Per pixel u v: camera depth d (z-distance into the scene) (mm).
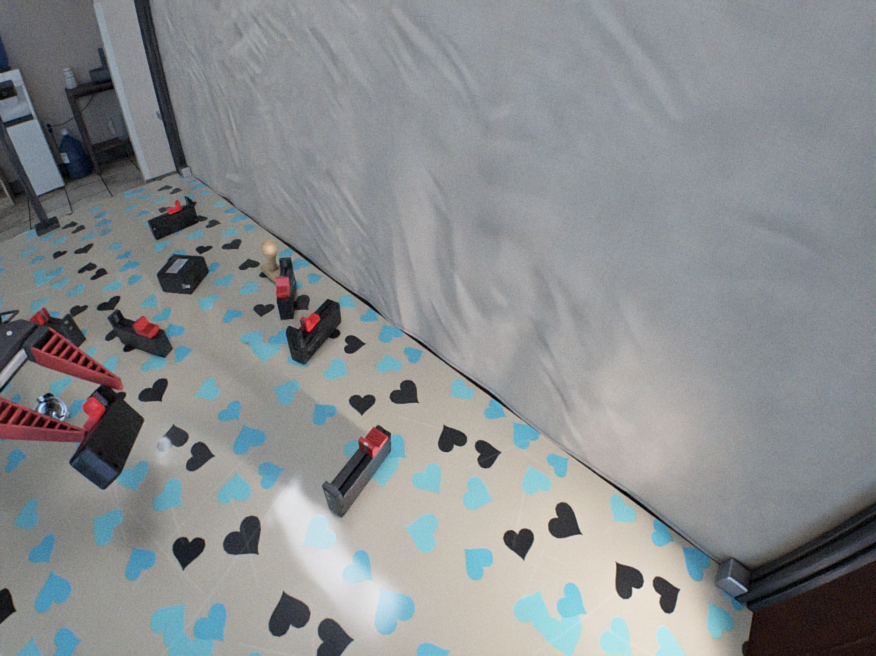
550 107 299
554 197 341
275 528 381
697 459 359
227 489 403
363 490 425
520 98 311
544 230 365
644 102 249
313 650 307
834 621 444
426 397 530
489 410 525
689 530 404
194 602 317
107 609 294
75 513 349
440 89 360
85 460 265
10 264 642
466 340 526
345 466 404
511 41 291
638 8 220
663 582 375
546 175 335
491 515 420
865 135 163
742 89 201
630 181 285
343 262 649
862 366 218
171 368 511
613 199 302
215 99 691
